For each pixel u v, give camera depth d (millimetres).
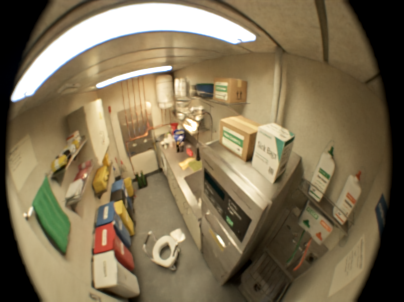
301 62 416
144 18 231
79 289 195
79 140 766
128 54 572
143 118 2425
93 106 1023
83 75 465
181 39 553
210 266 1265
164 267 1373
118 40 330
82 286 238
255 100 869
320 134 433
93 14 93
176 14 256
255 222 420
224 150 668
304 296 285
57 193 397
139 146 2603
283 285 644
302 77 450
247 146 534
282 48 463
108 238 828
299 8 96
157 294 1039
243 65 860
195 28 381
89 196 984
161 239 1603
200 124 1627
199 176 1711
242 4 202
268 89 726
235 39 478
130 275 886
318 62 304
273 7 158
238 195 494
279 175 456
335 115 300
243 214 481
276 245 876
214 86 915
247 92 920
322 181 396
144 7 181
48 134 328
